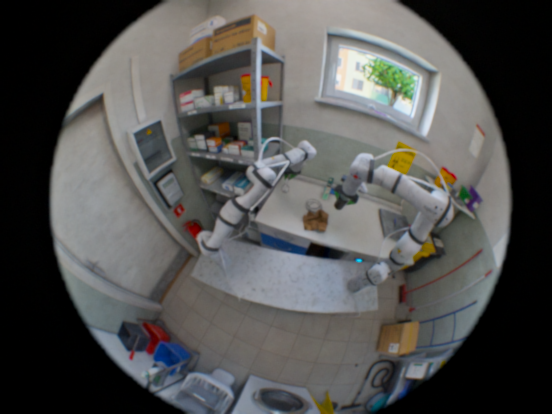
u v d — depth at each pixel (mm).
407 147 677
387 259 459
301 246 972
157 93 501
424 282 846
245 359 674
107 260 392
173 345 483
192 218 1330
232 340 823
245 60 518
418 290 880
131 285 600
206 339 767
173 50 354
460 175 456
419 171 723
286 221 908
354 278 641
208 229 1656
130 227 673
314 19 302
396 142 705
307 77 665
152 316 679
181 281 1203
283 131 1019
